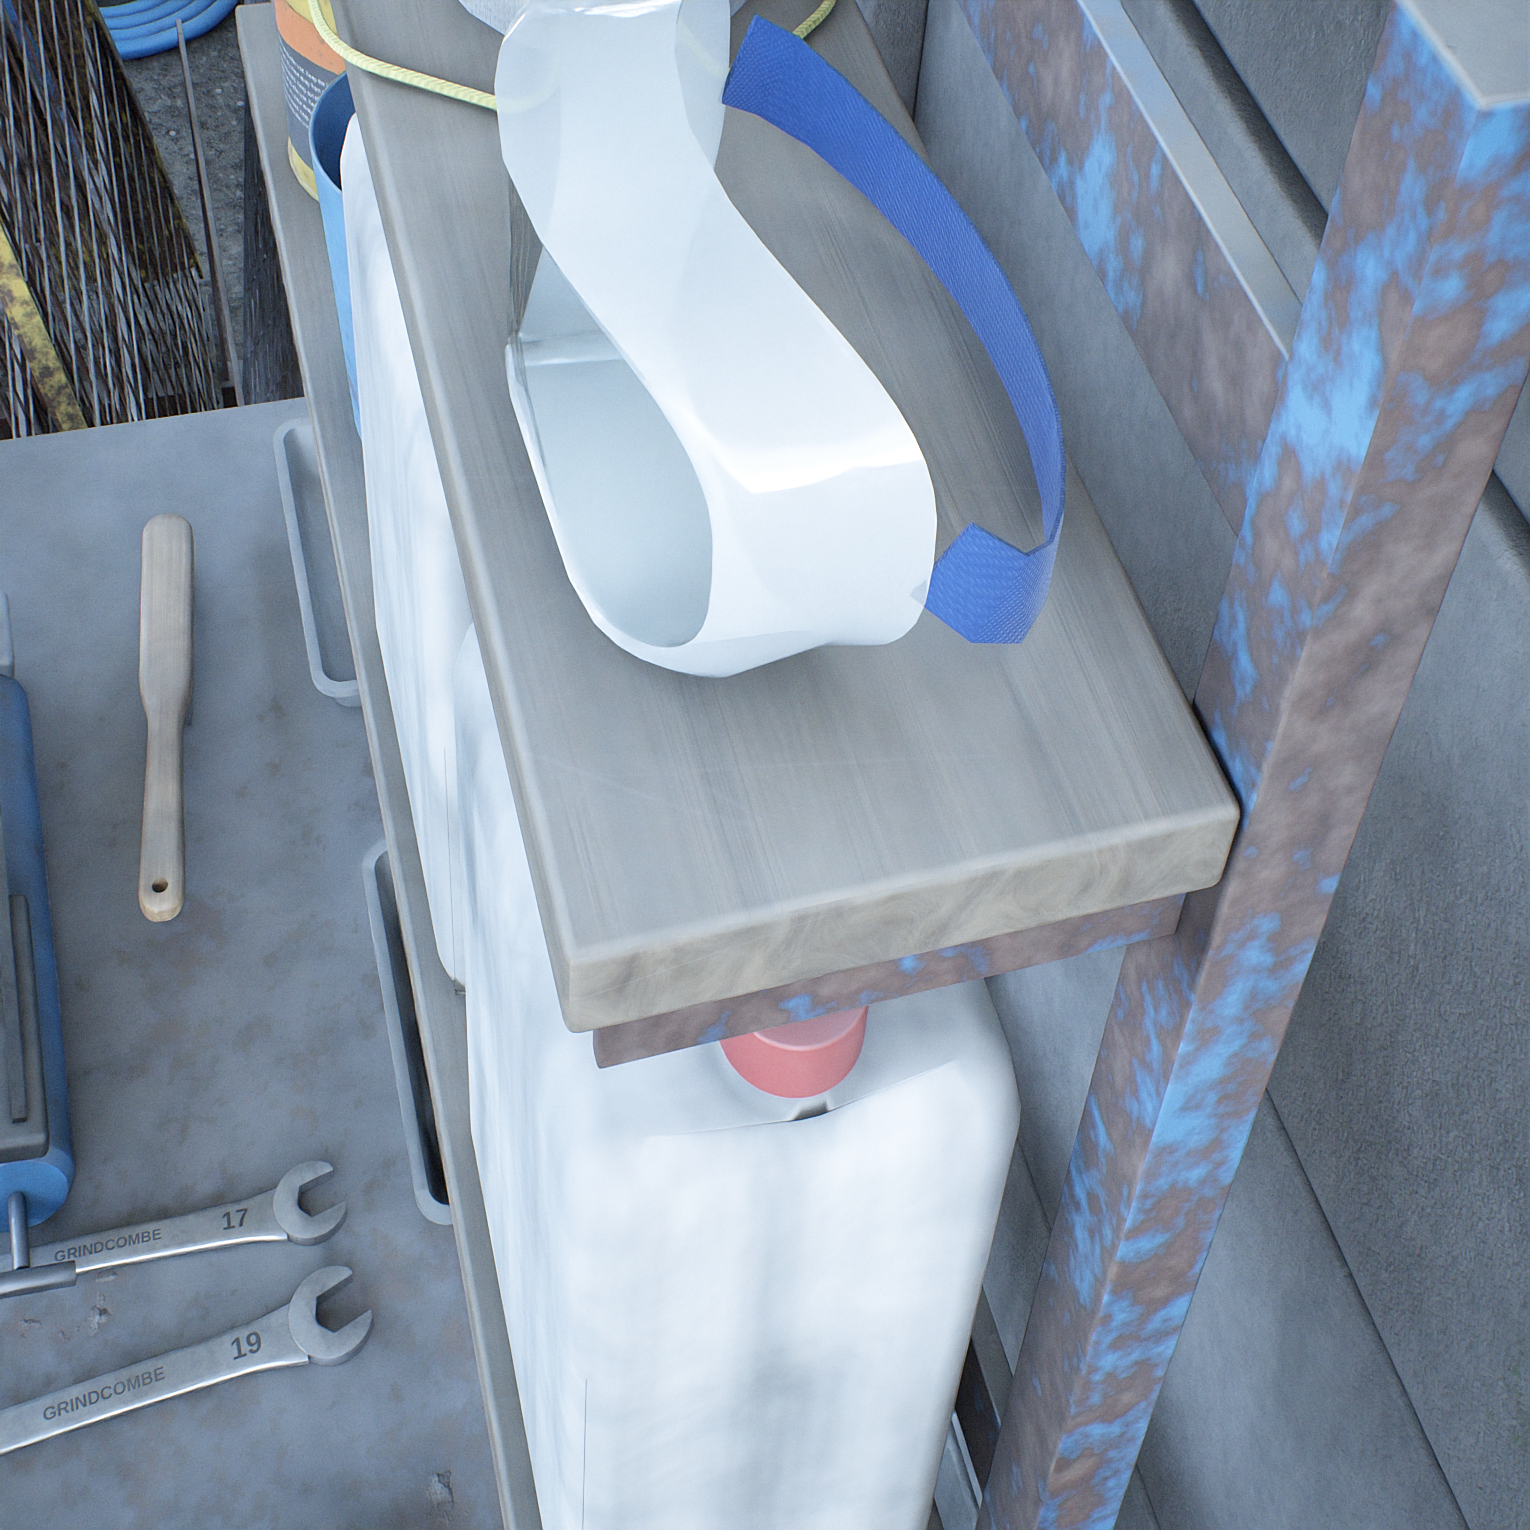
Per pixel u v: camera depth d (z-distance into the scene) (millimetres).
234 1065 1114
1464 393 375
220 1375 1007
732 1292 560
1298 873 456
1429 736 781
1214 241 431
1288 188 840
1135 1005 509
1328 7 794
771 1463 629
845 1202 548
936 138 1191
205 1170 1077
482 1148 749
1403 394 370
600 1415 584
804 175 555
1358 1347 905
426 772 777
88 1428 996
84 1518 972
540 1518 719
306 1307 1029
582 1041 546
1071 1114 1192
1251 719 431
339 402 1042
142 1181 1072
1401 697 427
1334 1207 902
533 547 467
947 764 438
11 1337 1020
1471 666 750
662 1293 550
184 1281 1041
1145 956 499
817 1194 543
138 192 2250
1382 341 368
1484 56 342
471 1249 775
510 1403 742
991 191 1121
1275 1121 954
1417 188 352
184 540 1287
